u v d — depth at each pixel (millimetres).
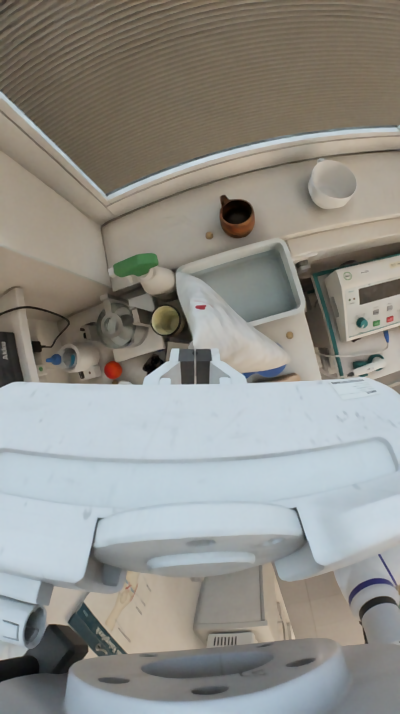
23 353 380
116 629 418
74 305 622
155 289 516
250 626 710
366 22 163
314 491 58
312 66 255
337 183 492
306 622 1539
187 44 199
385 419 80
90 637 337
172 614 682
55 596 341
